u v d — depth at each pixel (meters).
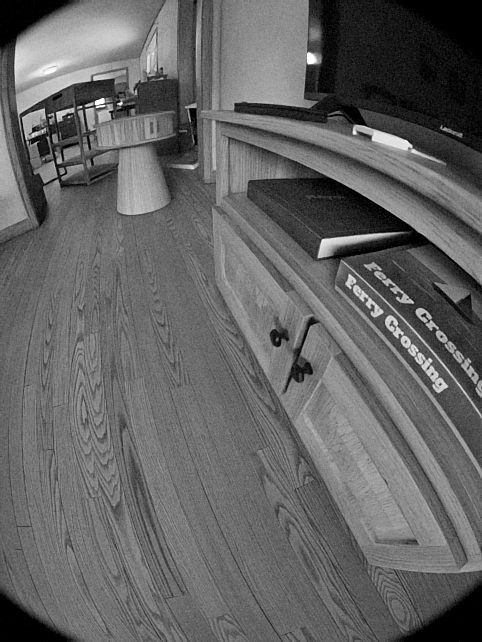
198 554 0.361
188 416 0.574
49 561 0.277
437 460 0.190
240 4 0.563
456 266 0.353
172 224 1.201
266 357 0.554
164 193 1.333
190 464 0.497
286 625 0.235
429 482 0.197
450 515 0.158
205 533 0.394
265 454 0.516
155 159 1.192
